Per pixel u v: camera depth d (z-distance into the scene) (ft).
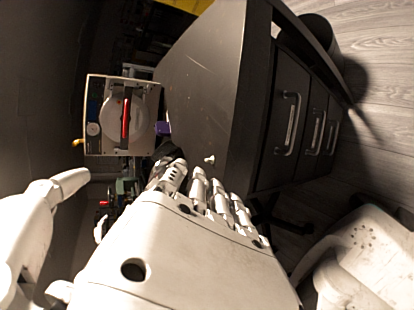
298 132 1.120
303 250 2.322
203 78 0.793
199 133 0.823
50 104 7.546
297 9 2.230
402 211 0.946
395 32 0.940
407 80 0.983
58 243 7.624
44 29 4.577
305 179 1.442
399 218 0.897
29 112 5.120
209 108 0.736
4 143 3.489
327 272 0.922
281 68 0.852
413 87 0.930
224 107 0.632
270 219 2.635
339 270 0.927
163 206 0.172
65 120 10.692
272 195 2.675
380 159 1.405
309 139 1.264
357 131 1.692
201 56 0.819
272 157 0.999
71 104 11.531
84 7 8.456
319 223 2.146
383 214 0.897
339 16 1.586
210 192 0.403
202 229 0.174
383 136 1.365
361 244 0.830
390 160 1.282
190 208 0.214
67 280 7.195
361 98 1.595
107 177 19.982
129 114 1.315
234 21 0.554
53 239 6.910
